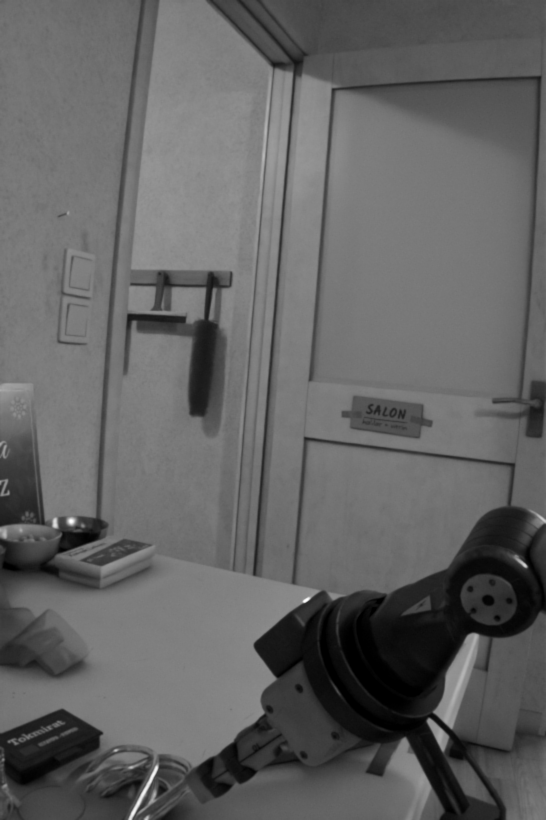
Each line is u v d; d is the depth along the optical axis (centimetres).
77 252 118.7
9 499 103.6
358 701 27.0
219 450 233.0
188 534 238.7
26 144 104.5
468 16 195.8
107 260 128.2
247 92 225.9
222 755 32.0
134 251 245.0
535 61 174.9
